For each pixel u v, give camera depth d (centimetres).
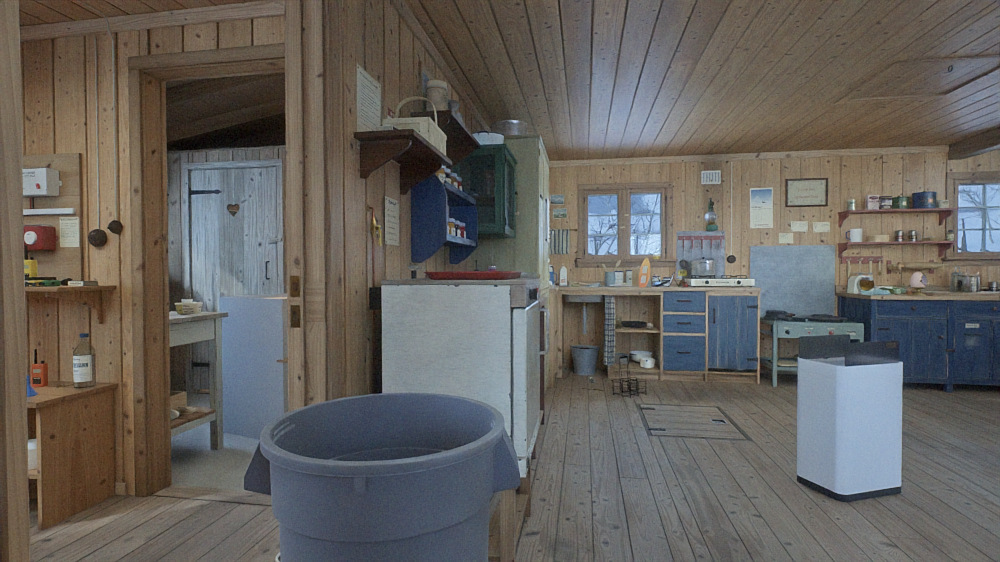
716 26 244.2
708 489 240.0
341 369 162.3
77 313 239.6
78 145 237.7
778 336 447.4
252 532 201.7
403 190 216.8
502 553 164.1
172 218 432.0
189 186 428.4
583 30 245.9
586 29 244.9
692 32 248.4
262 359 309.4
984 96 341.8
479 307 165.5
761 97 342.5
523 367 163.3
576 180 537.0
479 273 167.4
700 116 384.5
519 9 226.0
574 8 225.2
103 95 234.8
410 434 143.9
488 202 297.1
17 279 44.0
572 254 539.2
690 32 248.3
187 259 428.4
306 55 154.6
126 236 234.0
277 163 412.1
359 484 91.5
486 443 104.4
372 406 142.2
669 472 260.3
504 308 164.0
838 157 492.5
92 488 224.6
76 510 217.5
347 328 170.0
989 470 261.7
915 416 358.0
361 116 180.2
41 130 241.2
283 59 218.5
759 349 459.0
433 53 260.0
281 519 100.9
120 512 218.8
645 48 266.2
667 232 520.3
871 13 230.4
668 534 199.3
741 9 226.6
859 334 436.0
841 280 494.4
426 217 229.7
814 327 442.1
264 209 416.5
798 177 499.1
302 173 154.4
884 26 242.8
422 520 96.3
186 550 188.9
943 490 238.2
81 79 236.8
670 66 289.9
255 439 313.2
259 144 490.6
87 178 238.0
